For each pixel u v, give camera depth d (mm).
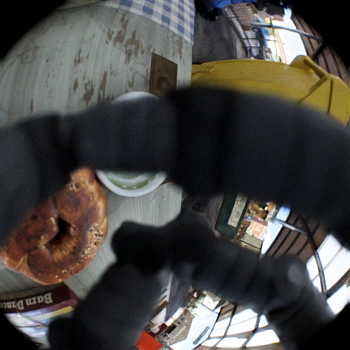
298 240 4485
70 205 65
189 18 86
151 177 140
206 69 685
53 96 52
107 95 85
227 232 3911
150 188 132
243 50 2217
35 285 56
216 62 780
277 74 382
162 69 111
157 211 192
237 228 3621
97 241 91
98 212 86
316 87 161
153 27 71
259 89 388
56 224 58
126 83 92
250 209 4762
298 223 5100
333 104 128
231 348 2651
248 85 408
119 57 73
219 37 1190
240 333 3811
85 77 63
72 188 64
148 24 65
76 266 76
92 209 80
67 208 63
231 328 5435
